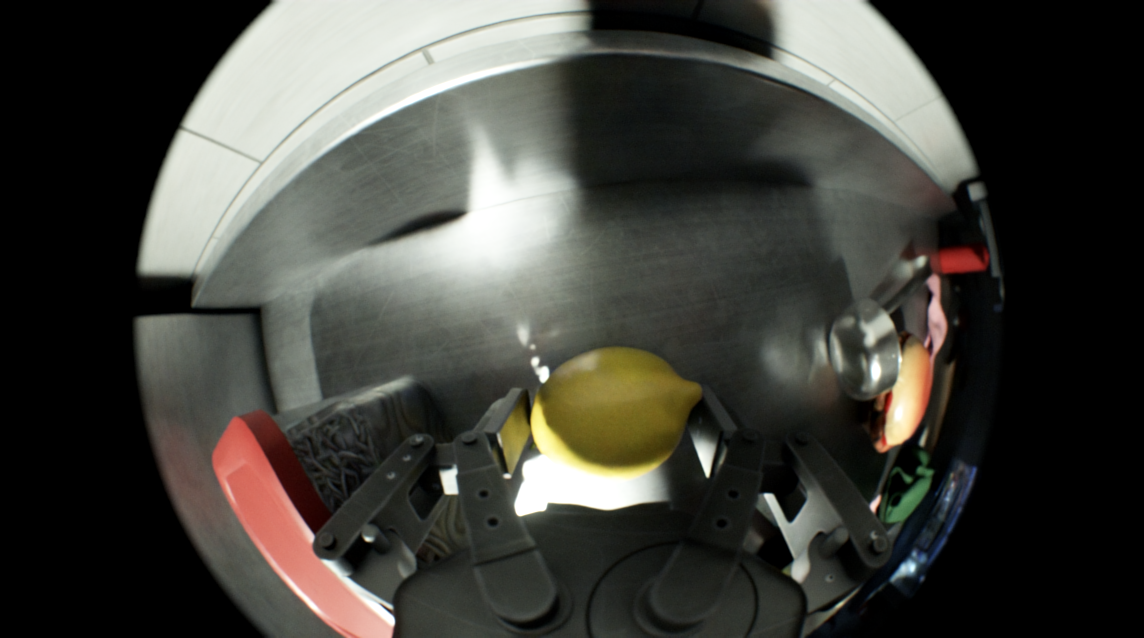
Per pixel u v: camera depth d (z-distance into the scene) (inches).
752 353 6.13
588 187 5.98
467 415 6.22
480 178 4.57
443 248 6.06
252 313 5.94
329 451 3.40
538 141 3.79
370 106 2.07
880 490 6.47
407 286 6.10
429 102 2.27
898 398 4.11
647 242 6.03
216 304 3.46
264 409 5.85
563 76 2.39
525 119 3.15
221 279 2.77
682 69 2.25
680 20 2.00
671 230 6.02
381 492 2.09
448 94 2.25
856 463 6.32
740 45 2.23
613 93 2.81
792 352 6.12
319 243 4.50
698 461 6.25
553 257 6.06
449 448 3.27
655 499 6.31
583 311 6.10
